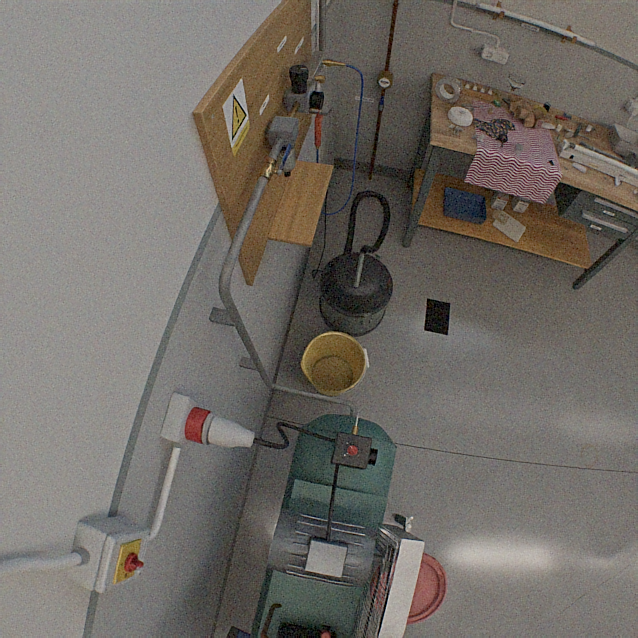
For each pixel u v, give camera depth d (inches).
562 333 77.27
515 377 73.32
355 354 68.87
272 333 60.64
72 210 12.89
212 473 40.23
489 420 69.82
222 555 51.59
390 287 67.40
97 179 13.90
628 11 37.71
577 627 50.30
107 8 10.49
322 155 73.30
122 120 14.27
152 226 19.50
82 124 11.92
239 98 24.71
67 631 13.97
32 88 8.89
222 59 21.54
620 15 39.05
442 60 61.09
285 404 71.78
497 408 70.76
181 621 34.32
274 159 30.89
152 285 20.97
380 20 56.52
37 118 9.62
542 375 73.32
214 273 30.62
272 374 67.99
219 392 38.20
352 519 38.64
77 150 12.15
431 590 49.39
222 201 27.95
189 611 37.16
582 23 43.69
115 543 15.54
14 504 11.21
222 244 30.99
